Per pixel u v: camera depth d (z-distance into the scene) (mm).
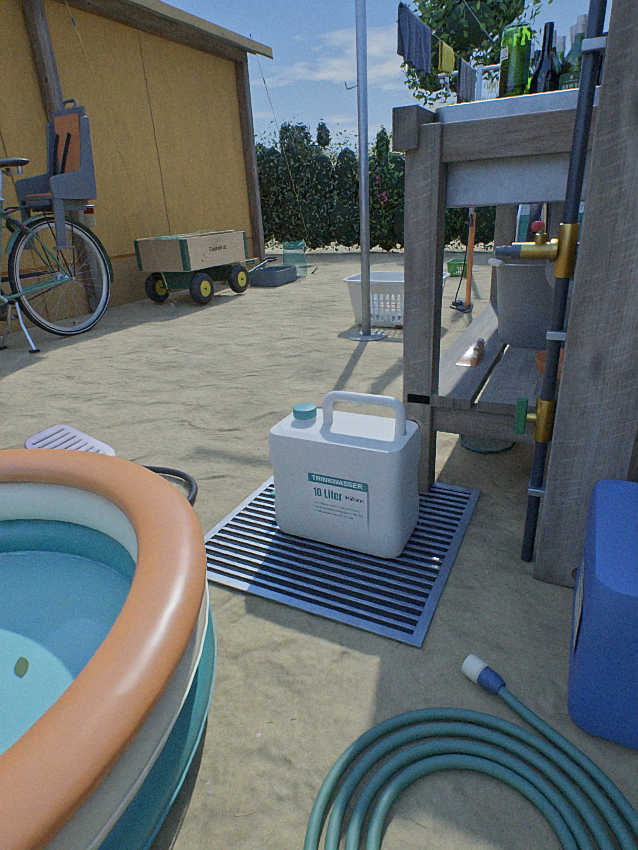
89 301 3982
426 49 2967
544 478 1360
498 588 982
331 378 2208
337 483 1037
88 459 1032
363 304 2767
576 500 901
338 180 7044
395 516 1022
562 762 662
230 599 996
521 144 946
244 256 4414
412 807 639
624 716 664
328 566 1061
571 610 923
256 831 624
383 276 3229
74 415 1951
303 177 7153
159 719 585
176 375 2365
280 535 1164
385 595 976
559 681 791
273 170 7238
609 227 731
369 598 971
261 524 1209
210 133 4961
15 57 3266
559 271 820
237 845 612
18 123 3328
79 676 557
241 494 1358
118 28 3888
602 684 664
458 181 1069
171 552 737
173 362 2576
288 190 7357
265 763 700
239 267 4333
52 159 3142
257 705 781
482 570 1031
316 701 782
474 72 4123
